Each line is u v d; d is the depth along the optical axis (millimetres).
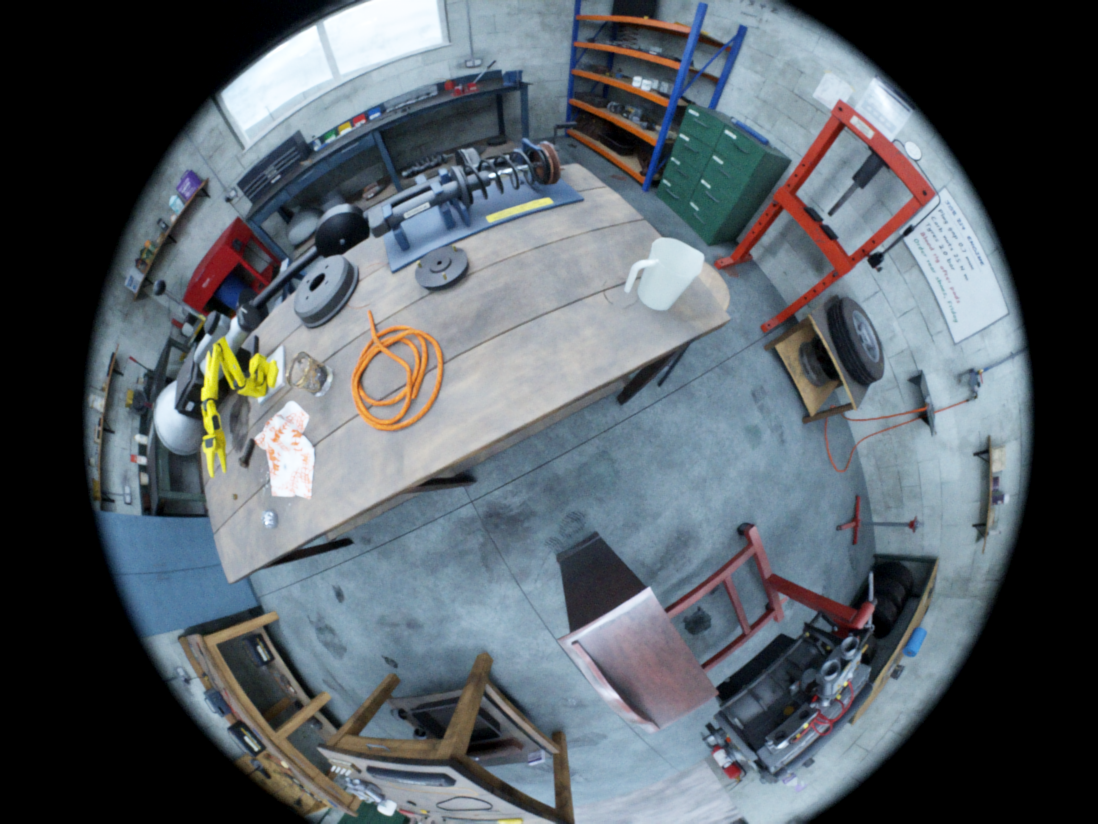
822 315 1095
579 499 1327
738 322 1599
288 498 456
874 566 1182
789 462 1408
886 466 1145
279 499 453
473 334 558
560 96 1561
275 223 1239
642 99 1378
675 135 1340
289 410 493
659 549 1284
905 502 931
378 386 526
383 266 600
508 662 1111
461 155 731
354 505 470
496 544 1262
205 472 426
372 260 602
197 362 295
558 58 1045
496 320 567
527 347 556
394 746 382
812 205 959
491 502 1305
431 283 554
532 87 1368
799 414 1483
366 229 806
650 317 585
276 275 1602
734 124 833
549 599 1211
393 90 838
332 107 639
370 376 530
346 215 682
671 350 581
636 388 1162
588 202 669
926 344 571
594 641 508
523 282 591
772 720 303
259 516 433
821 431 1467
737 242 1804
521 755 752
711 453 1400
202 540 663
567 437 1388
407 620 1130
